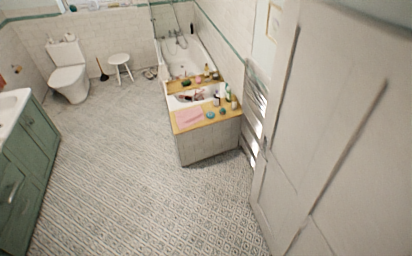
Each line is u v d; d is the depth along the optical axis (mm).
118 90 3195
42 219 1830
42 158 2014
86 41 3097
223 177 2140
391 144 583
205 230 1777
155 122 2704
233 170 2201
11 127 1656
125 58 3164
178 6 3324
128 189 2038
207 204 1938
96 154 2333
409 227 581
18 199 1612
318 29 734
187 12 3432
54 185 2061
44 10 2707
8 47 2525
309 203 1004
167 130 2605
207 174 2164
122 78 3432
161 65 2780
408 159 548
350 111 675
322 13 704
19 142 1757
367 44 577
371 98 598
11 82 2454
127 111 2852
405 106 529
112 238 1726
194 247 1684
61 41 2875
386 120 583
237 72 2108
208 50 3063
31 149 1886
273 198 1436
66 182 2085
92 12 2903
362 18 594
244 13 1693
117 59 3140
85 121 2707
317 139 877
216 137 2174
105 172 2171
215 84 2717
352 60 647
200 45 3273
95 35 3100
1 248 1386
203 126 1991
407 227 586
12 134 1688
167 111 2859
